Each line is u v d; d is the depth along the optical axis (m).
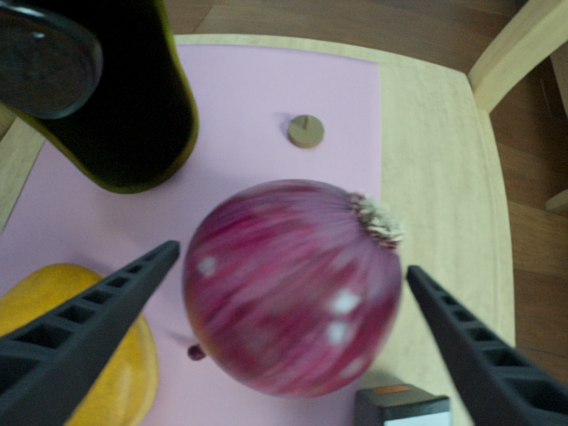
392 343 0.136
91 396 0.088
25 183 0.167
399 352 0.134
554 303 0.557
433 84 0.197
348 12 0.915
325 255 0.073
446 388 0.125
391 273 0.080
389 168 0.170
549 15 0.137
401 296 0.086
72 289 0.104
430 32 0.895
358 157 0.172
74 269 0.113
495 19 0.957
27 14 0.053
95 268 0.147
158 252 0.087
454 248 0.153
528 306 0.557
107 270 0.147
